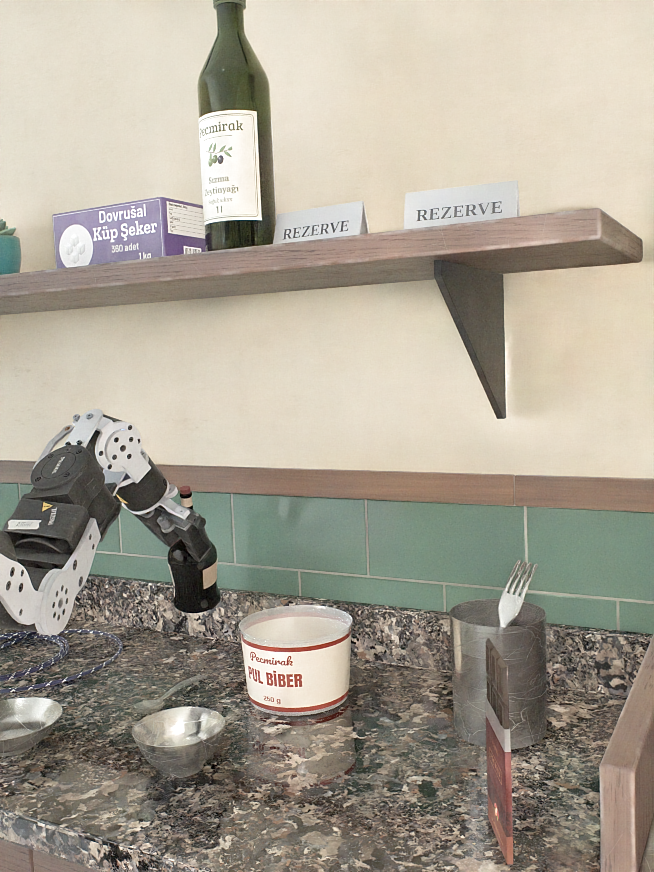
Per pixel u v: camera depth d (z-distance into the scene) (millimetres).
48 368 1291
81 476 854
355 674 1018
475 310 860
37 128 1254
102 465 921
